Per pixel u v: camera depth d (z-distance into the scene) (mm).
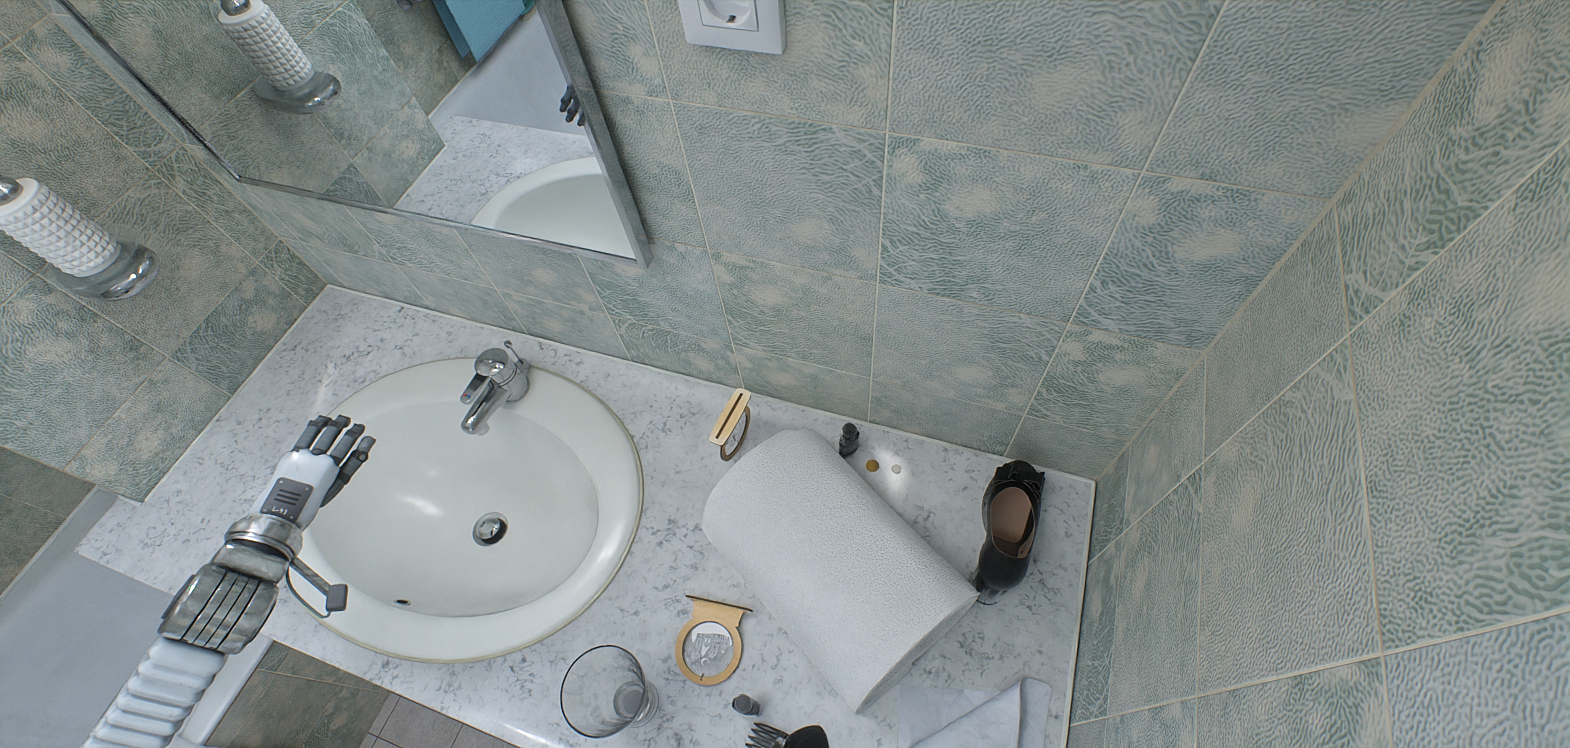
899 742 797
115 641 1590
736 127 618
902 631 747
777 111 587
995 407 875
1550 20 321
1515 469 283
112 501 1546
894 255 694
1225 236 543
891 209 641
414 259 1070
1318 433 435
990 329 744
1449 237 359
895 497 960
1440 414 334
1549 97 312
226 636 600
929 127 549
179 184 1004
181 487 1069
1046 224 594
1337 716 353
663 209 755
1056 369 765
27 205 762
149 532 1031
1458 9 370
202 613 586
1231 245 549
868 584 784
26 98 821
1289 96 438
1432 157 389
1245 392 554
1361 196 454
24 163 834
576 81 592
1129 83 465
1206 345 654
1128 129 494
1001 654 840
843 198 649
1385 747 316
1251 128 463
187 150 1004
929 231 649
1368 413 389
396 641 901
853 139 585
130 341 993
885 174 607
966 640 852
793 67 543
